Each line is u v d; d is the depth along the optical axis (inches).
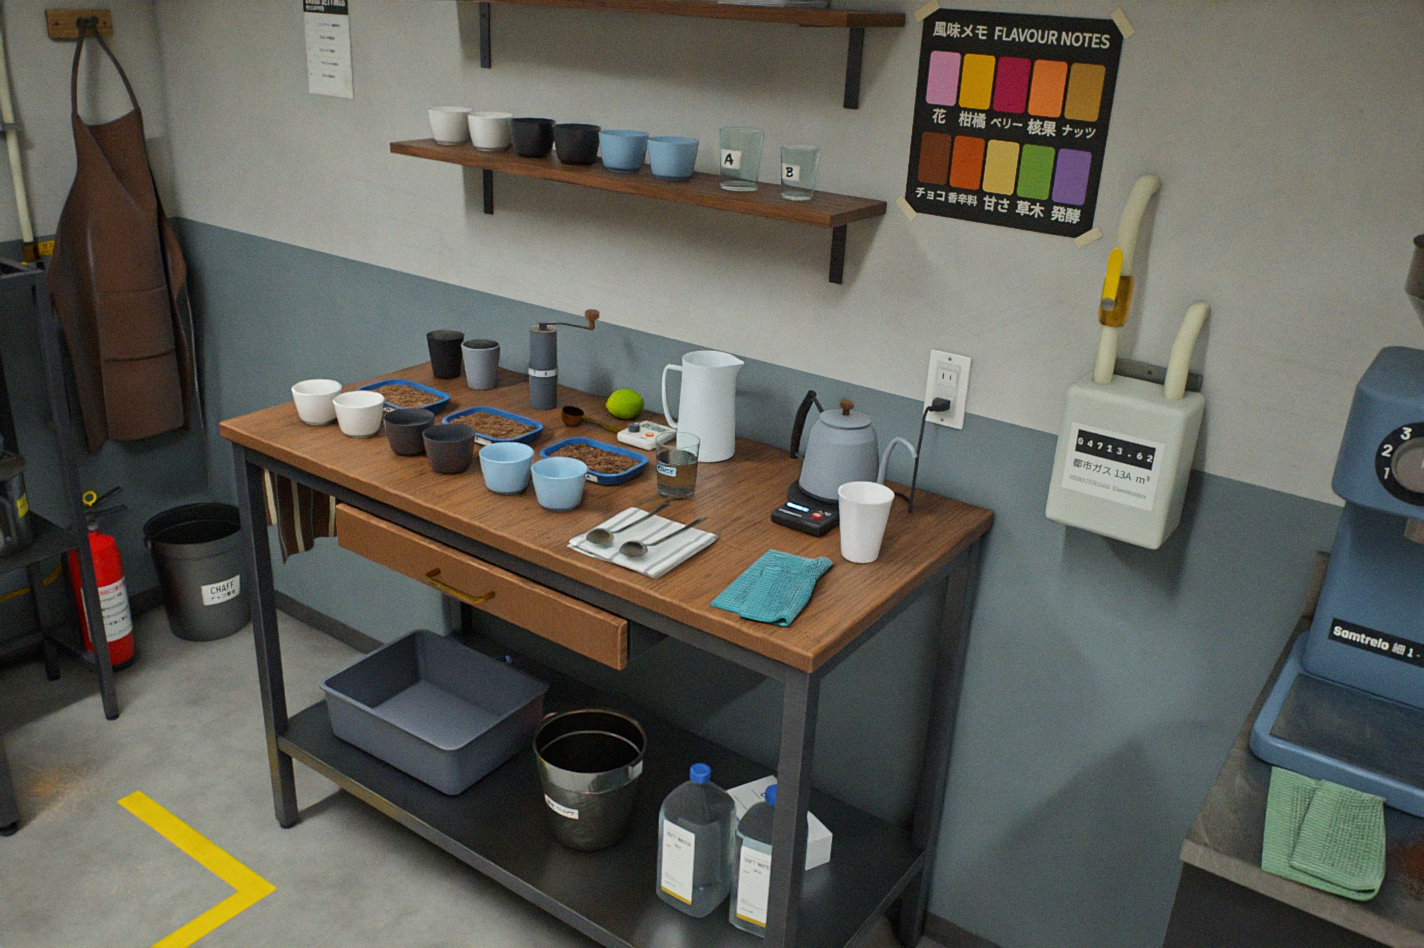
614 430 85.40
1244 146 61.73
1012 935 85.20
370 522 77.30
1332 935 46.83
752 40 76.66
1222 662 70.41
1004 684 79.60
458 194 96.08
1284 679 57.86
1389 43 56.68
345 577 121.16
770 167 78.61
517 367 97.85
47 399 113.97
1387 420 49.01
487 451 75.65
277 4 102.23
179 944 85.57
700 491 76.77
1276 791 51.29
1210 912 49.67
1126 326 68.03
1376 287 60.04
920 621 82.06
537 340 87.38
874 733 87.22
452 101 93.52
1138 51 63.40
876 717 86.68
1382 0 56.34
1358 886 45.41
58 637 112.32
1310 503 64.93
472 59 91.05
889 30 71.13
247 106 108.60
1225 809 50.20
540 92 88.10
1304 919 47.33
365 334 108.07
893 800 87.99
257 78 106.63
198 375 126.42
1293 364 63.41
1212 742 72.20
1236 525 67.63
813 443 73.57
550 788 81.30
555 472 74.57
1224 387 65.84
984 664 80.06
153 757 105.43
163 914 88.20
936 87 70.40
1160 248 65.70
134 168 110.99
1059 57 65.80
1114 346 65.70
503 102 90.48
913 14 69.99
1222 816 49.76
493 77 90.34
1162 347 67.19
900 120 72.39
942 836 86.30
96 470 119.99
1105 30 63.99
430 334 95.13
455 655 98.82
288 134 106.33
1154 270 66.23
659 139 79.10
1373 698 56.29
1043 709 78.41
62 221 108.38
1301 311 62.43
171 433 125.90
